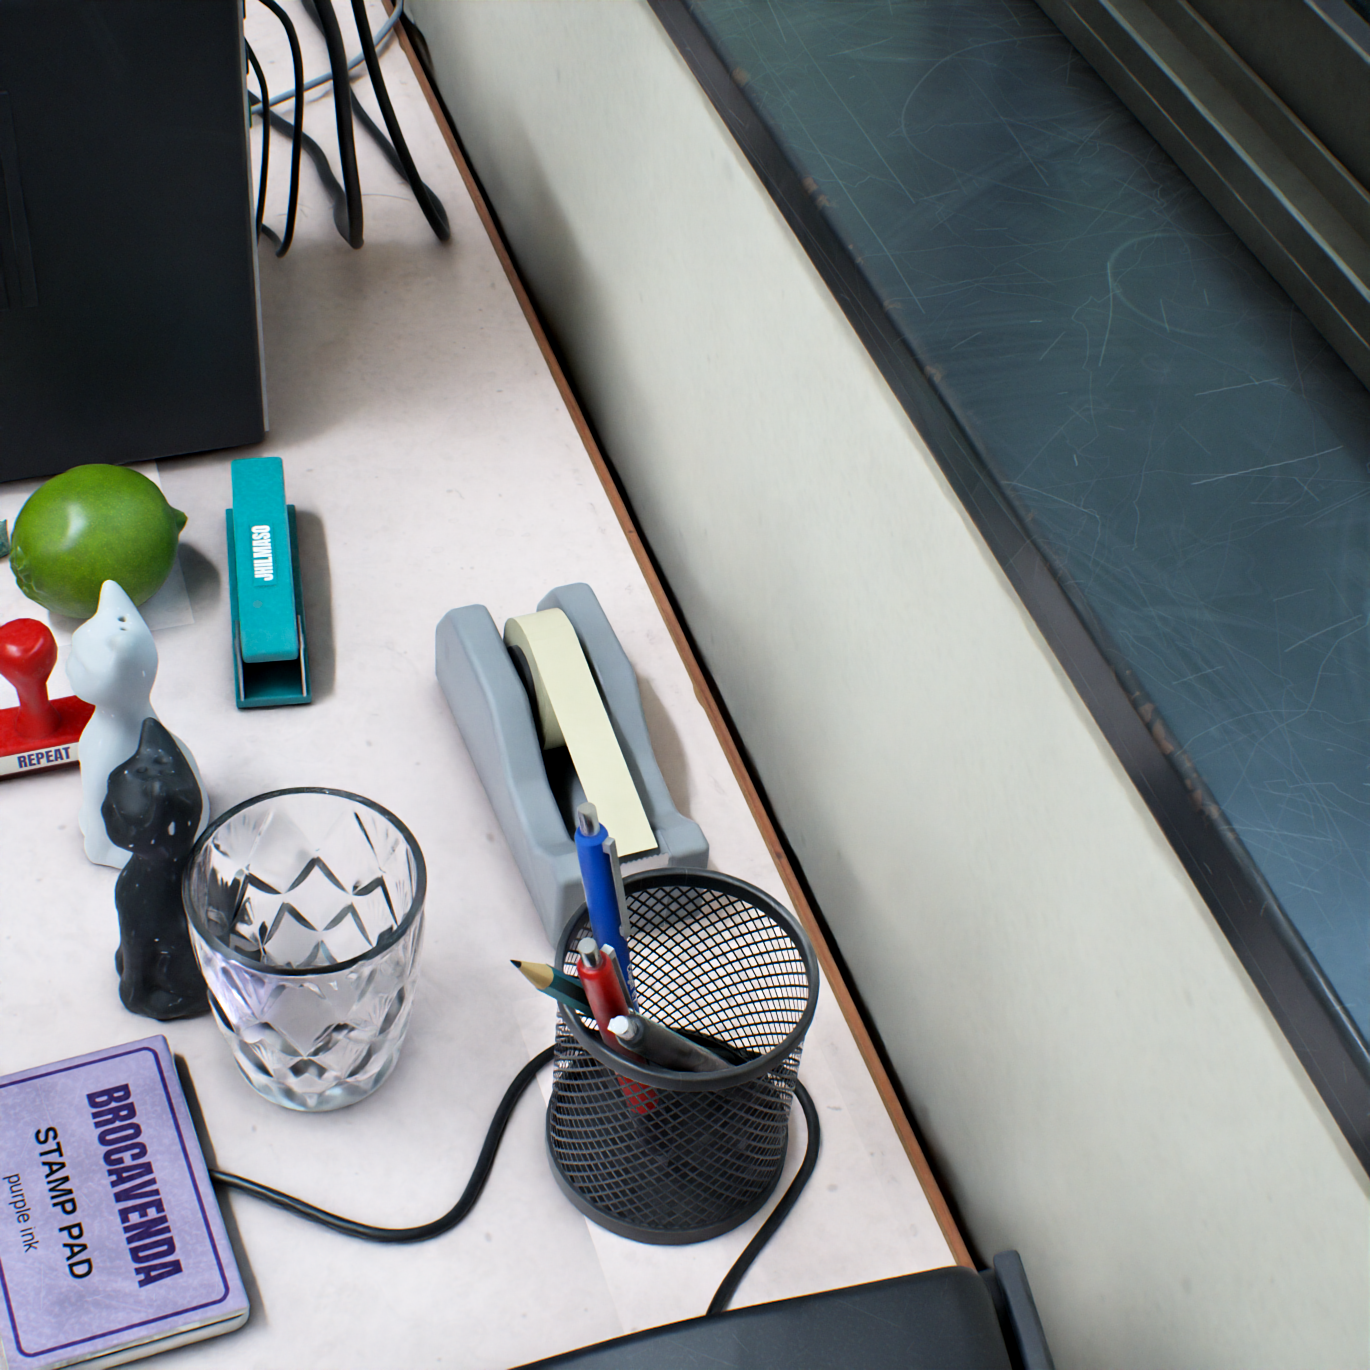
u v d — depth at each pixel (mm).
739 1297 710
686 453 946
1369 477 604
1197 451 607
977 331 638
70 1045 759
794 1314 605
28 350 902
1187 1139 606
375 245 1102
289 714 875
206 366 937
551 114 1059
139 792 703
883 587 755
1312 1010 482
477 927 808
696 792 861
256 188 1131
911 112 721
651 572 948
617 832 780
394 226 1115
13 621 808
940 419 621
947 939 755
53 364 911
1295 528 587
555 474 988
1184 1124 607
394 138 1022
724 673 950
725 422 887
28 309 888
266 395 963
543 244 1118
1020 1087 715
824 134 708
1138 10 759
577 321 1081
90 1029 764
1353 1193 525
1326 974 481
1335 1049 476
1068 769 640
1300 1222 553
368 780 854
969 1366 590
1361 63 661
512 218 1172
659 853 782
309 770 855
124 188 863
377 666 897
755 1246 718
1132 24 752
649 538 1025
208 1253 690
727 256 848
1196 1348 622
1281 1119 554
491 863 829
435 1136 744
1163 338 643
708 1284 712
